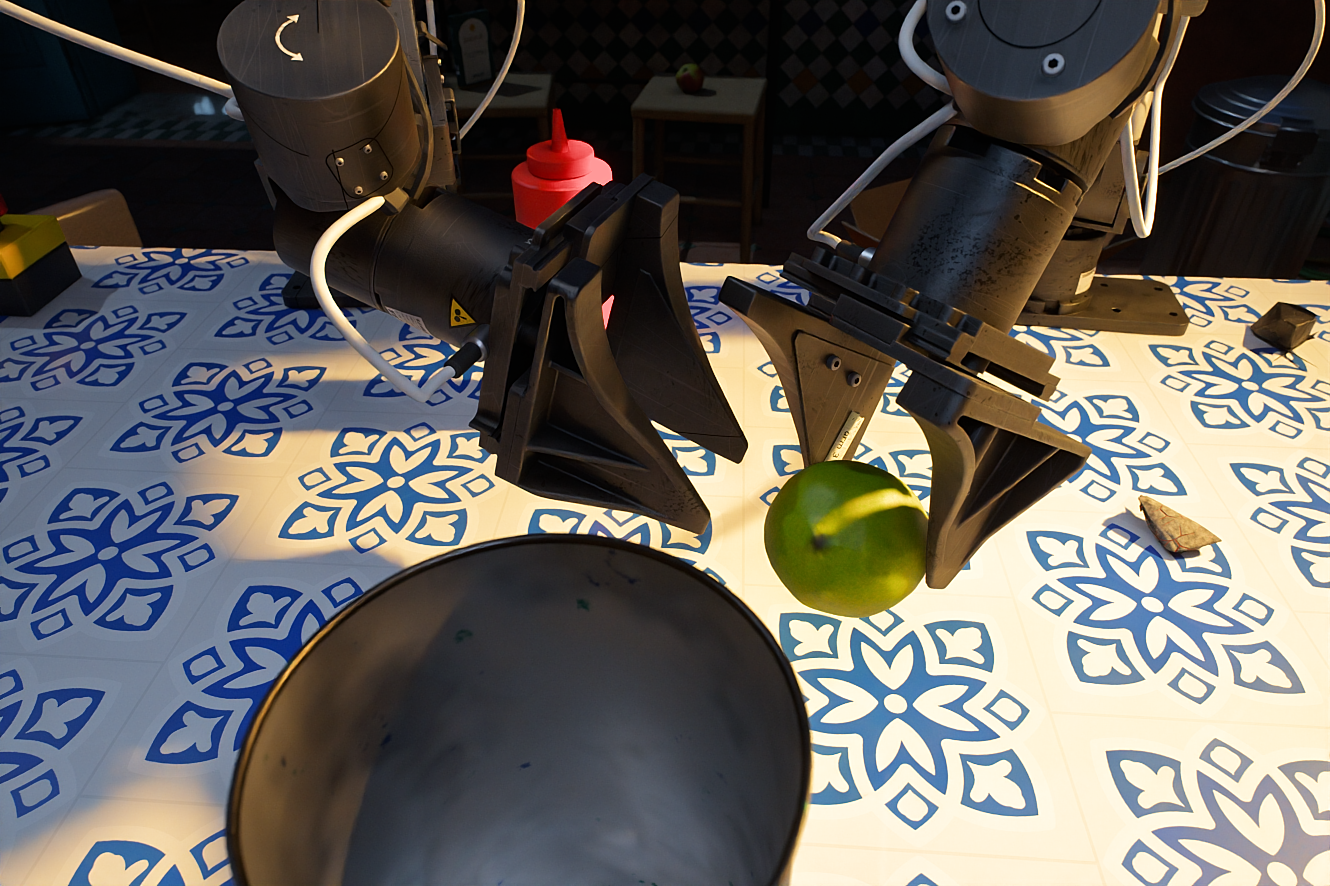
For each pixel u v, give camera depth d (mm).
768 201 2858
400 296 346
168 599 450
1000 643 425
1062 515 497
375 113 294
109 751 381
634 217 353
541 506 504
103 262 752
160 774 372
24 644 427
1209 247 1870
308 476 526
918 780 369
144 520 497
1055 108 237
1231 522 492
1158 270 1991
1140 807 359
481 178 3079
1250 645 424
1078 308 654
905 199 319
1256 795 363
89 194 1115
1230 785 366
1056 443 310
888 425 564
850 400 388
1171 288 707
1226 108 1755
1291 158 1715
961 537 345
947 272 301
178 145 3357
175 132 3473
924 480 521
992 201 294
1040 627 433
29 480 524
